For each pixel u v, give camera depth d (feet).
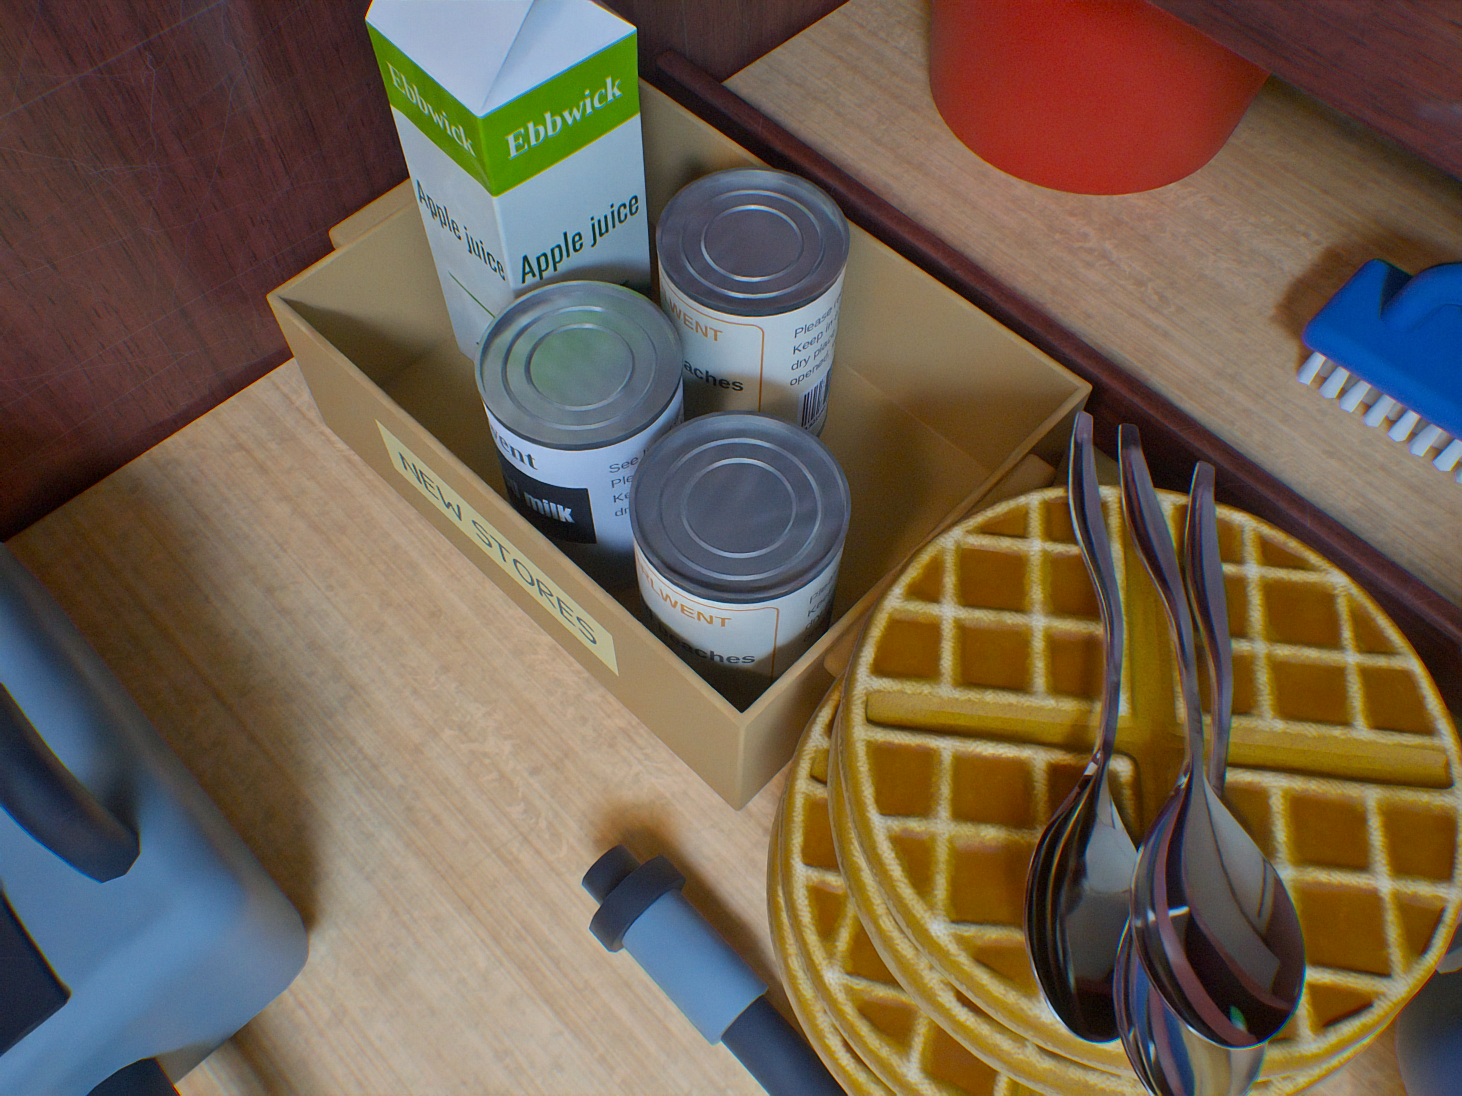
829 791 1.200
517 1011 1.471
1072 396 1.575
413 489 1.747
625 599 1.738
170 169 1.611
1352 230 2.130
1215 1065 0.989
